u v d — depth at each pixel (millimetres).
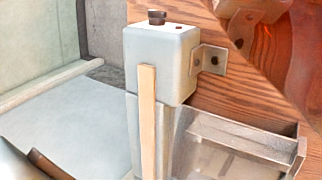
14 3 1141
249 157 222
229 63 266
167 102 263
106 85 1428
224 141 239
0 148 119
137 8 310
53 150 870
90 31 1734
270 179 240
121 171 795
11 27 1180
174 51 231
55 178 165
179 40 225
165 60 242
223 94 287
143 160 327
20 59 1310
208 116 260
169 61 239
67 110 1157
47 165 156
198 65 266
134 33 251
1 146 121
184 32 236
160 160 315
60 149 880
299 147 194
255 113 270
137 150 335
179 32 230
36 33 1368
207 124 265
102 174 776
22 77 1358
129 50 265
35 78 1454
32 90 1268
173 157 323
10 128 974
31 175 122
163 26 257
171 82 249
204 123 267
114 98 1282
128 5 317
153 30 241
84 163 820
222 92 287
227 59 265
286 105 240
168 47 233
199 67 279
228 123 248
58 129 1004
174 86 249
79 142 931
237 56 256
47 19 1411
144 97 273
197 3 258
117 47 1630
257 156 216
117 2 1467
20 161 119
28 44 1336
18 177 111
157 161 318
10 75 1268
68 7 1536
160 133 291
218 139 243
